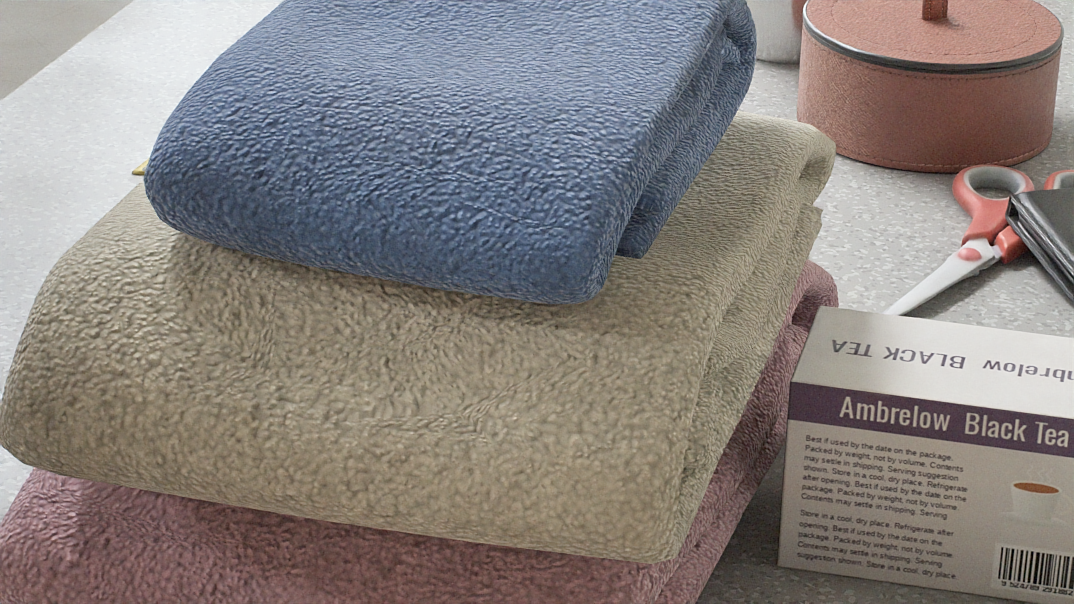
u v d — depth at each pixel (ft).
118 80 4.714
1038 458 3.289
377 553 3.091
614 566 3.070
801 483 3.358
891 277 4.192
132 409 2.950
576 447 2.901
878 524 3.363
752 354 3.252
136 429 2.950
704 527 3.290
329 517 2.952
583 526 2.899
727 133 3.561
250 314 3.008
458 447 2.910
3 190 4.283
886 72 4.502
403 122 3.052
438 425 2.923
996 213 4.343
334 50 3.194
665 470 2.895
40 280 4.010
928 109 4.512
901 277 4.194
